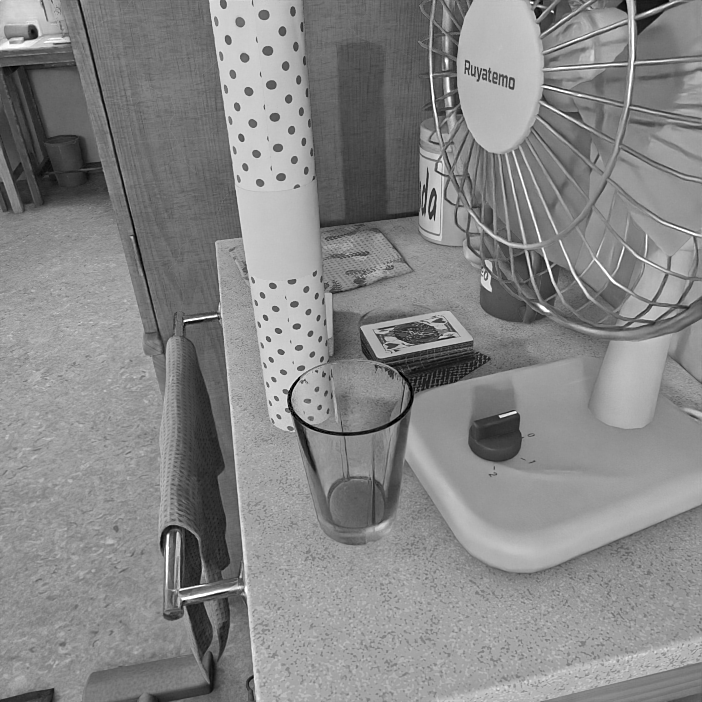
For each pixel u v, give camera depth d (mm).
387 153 918
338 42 828
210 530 607
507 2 274
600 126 286
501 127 299
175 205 895
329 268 741
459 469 412
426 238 794
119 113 819
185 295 968
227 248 803
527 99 276
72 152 3635
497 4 281
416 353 560
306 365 472
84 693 1172
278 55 360
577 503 384
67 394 2013
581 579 380
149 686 1177
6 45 3167
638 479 398
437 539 409
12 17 3446
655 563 387
